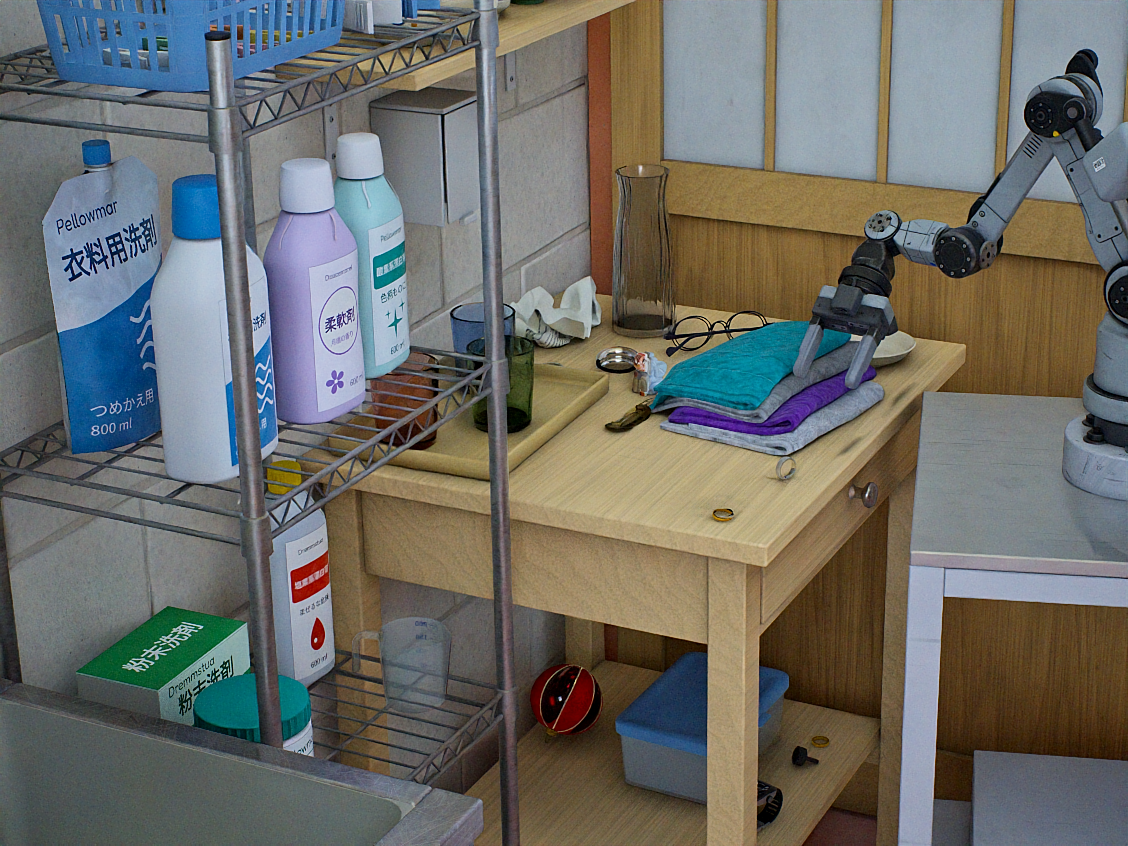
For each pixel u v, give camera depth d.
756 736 2.311
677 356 2.680
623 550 2.280
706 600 2.254
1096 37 2.581
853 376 2.331
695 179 2.866
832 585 2.988
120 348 1.929
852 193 2.773
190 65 1.714
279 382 1.983
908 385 2.571
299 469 2.229
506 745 2.297
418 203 2.460
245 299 1.736
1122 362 2.214
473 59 2.294
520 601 2.363
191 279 1.812
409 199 2.464
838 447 2.398
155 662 2.068
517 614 2.978
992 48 2.642
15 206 1.946
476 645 2.883
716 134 2.845
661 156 2.883
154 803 1.838
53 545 2.066
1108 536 2.155
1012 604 2.874
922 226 2.379
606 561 2.294
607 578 2.301
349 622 2.467
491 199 2.084
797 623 3.034
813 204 2.802
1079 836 2.435
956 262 2.337
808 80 2.762
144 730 1.825
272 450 1.928
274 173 2.301
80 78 1.765
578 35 2.884
